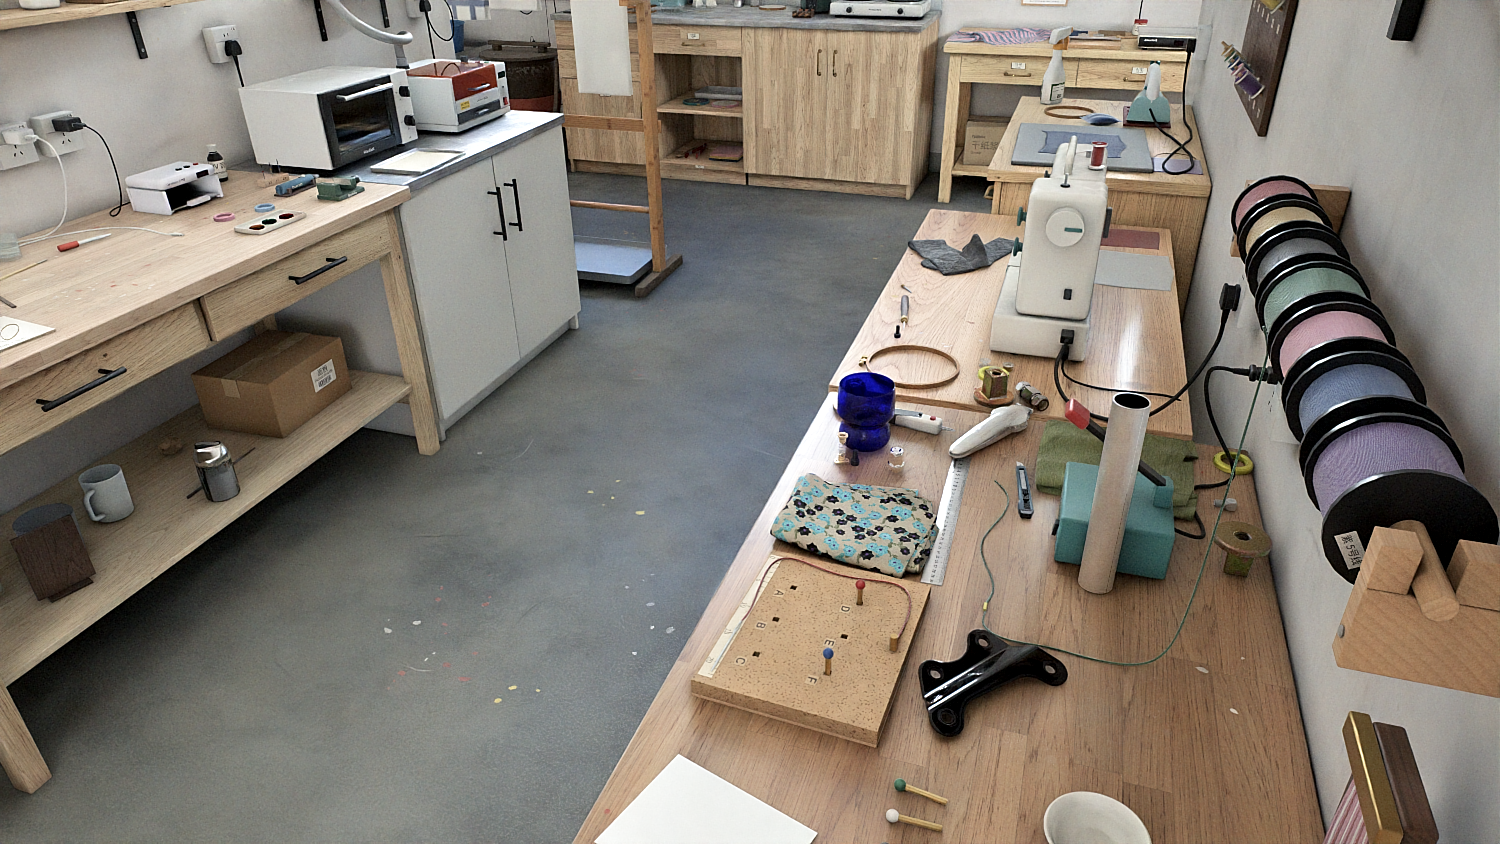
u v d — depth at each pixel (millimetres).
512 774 1892
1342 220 1143
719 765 951
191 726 2009
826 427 1525
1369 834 592
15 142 2155
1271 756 952
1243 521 1294
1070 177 1690
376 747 1955
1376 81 1091
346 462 2907
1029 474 1400
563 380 3361
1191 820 890
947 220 2446
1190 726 987
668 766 948
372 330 2886
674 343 3614
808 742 975
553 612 2306
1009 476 1396
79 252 2161
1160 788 921
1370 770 615
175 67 2578
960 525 1293
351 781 1882
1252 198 1095
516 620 2283
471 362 3059
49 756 1945
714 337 3656
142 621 2295
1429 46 932
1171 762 948
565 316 3596
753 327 3732
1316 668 985
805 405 3183
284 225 2307
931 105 5397
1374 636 564
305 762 1924
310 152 2674
